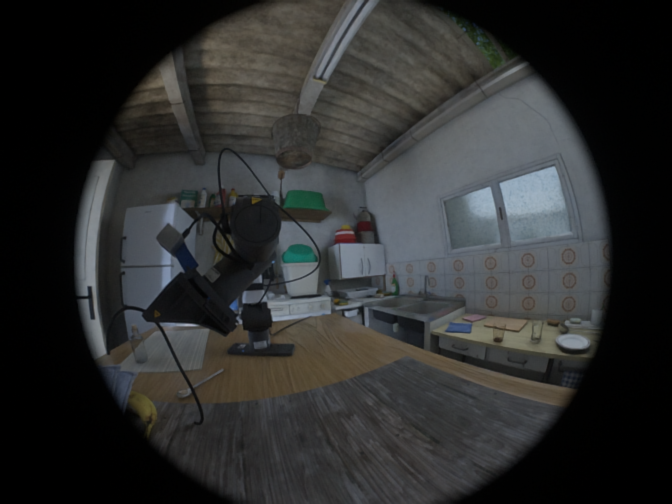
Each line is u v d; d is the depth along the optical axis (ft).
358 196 8.680
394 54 2.506
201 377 0.878
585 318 1.373
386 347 1.503
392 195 7.021
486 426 0.410
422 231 5.771
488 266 3.701
